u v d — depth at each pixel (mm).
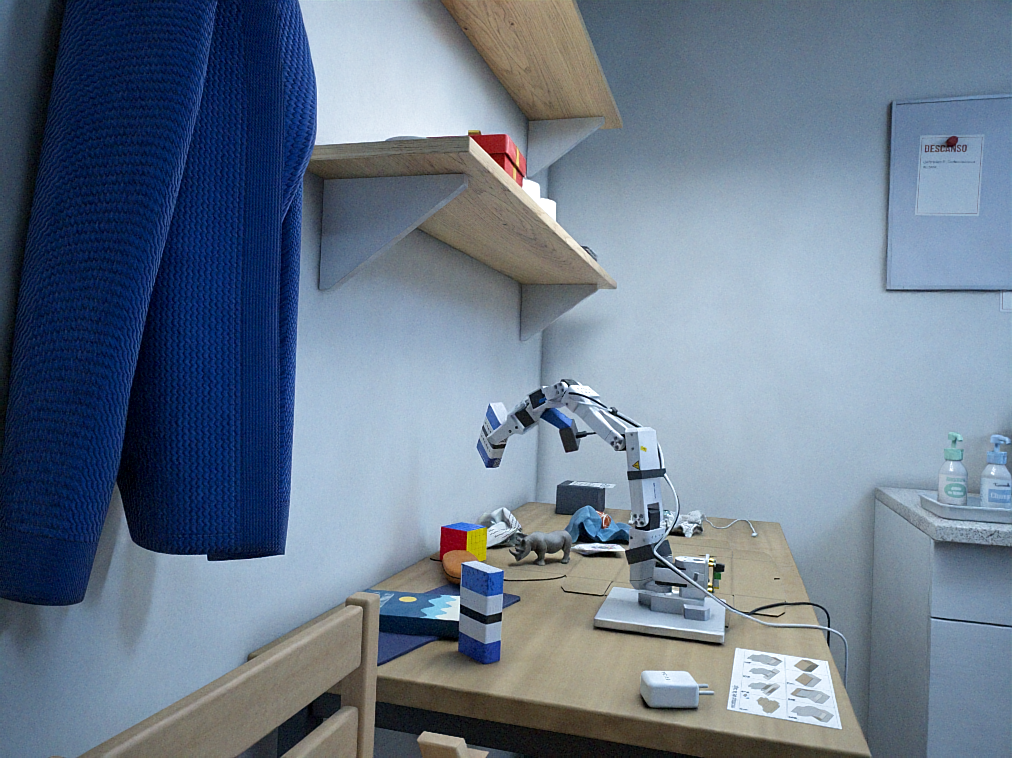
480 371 1689
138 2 572
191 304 591
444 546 1364
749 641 996
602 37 2207
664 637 999
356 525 1143
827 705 798
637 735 752
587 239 2203
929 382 1940
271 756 945
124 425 556
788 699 810
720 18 2113
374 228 994
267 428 611
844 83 2017
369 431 1175
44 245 559
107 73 566
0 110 570
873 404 1976
